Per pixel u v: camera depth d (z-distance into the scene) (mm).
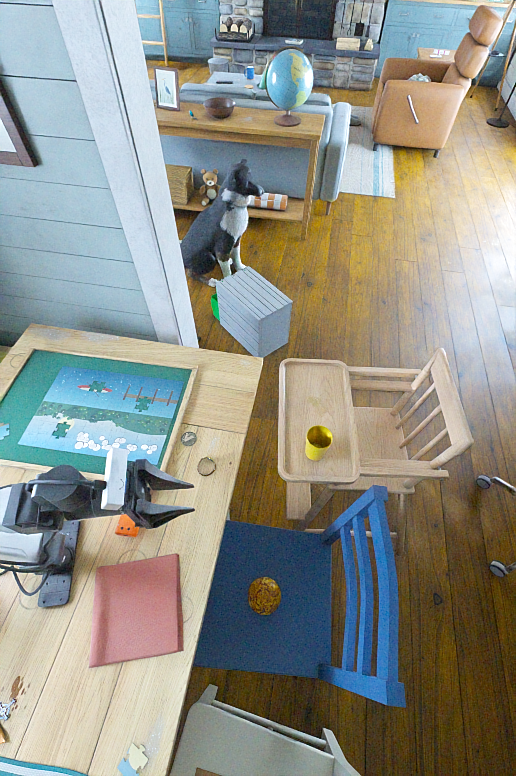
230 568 1209
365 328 2481
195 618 870
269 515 1758
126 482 589
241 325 2230
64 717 764
